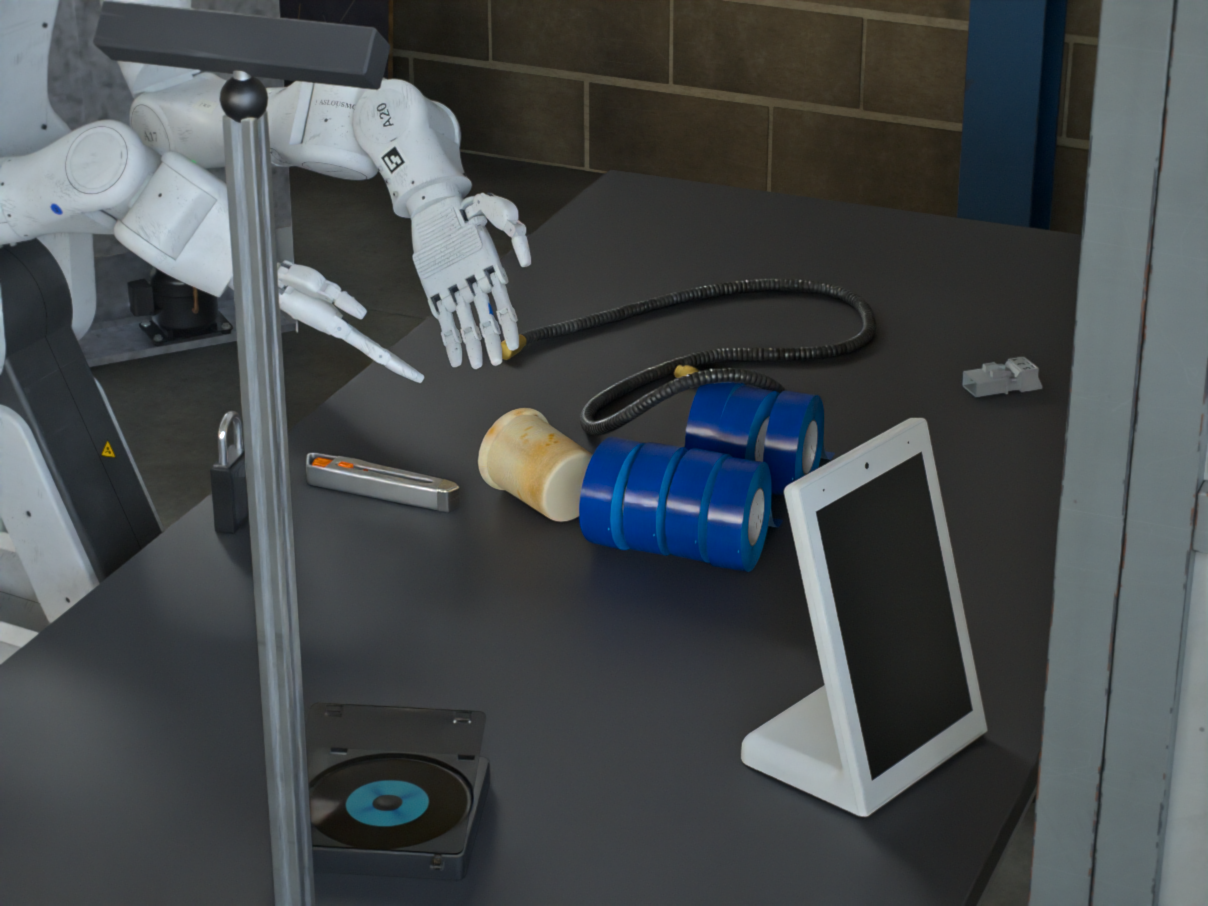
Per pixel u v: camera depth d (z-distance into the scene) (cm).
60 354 275.8
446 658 222.6
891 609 202.0
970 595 232.3
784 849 197.1
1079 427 156.6
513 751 209.4
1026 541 241.5
